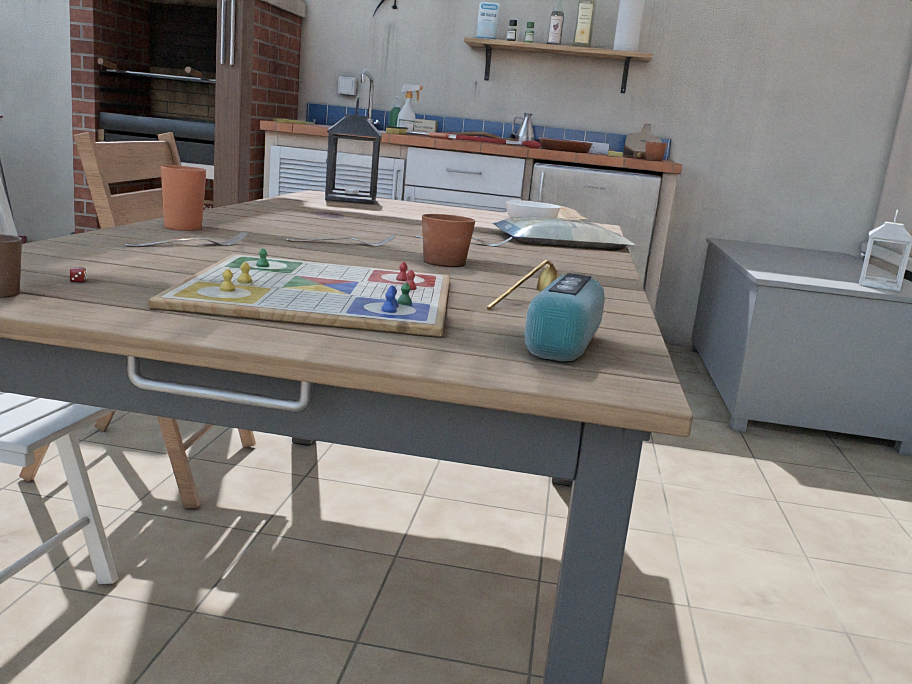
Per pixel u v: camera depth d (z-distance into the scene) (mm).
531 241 1678
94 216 3795
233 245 1315
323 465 2288
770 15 3683
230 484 2118
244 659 1457
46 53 4261
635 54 3636
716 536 2103
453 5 3886
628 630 1659
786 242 3911
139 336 773
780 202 3871
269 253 1276
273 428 851
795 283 2750
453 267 1324
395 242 1522
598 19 3800
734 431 2911
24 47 4272
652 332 1002
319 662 1469
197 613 1573
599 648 854
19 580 1621
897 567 2036
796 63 3714
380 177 3541
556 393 728
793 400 2857
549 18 3833
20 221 4520
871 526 2253
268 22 3614
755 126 3806
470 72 3949
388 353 799
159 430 2414
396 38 3964
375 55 4000
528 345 824
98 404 877
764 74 3746
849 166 3785
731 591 1846
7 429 1198
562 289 828
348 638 1544
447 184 3501
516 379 757
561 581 843
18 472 2067
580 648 857
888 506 2398
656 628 1676
